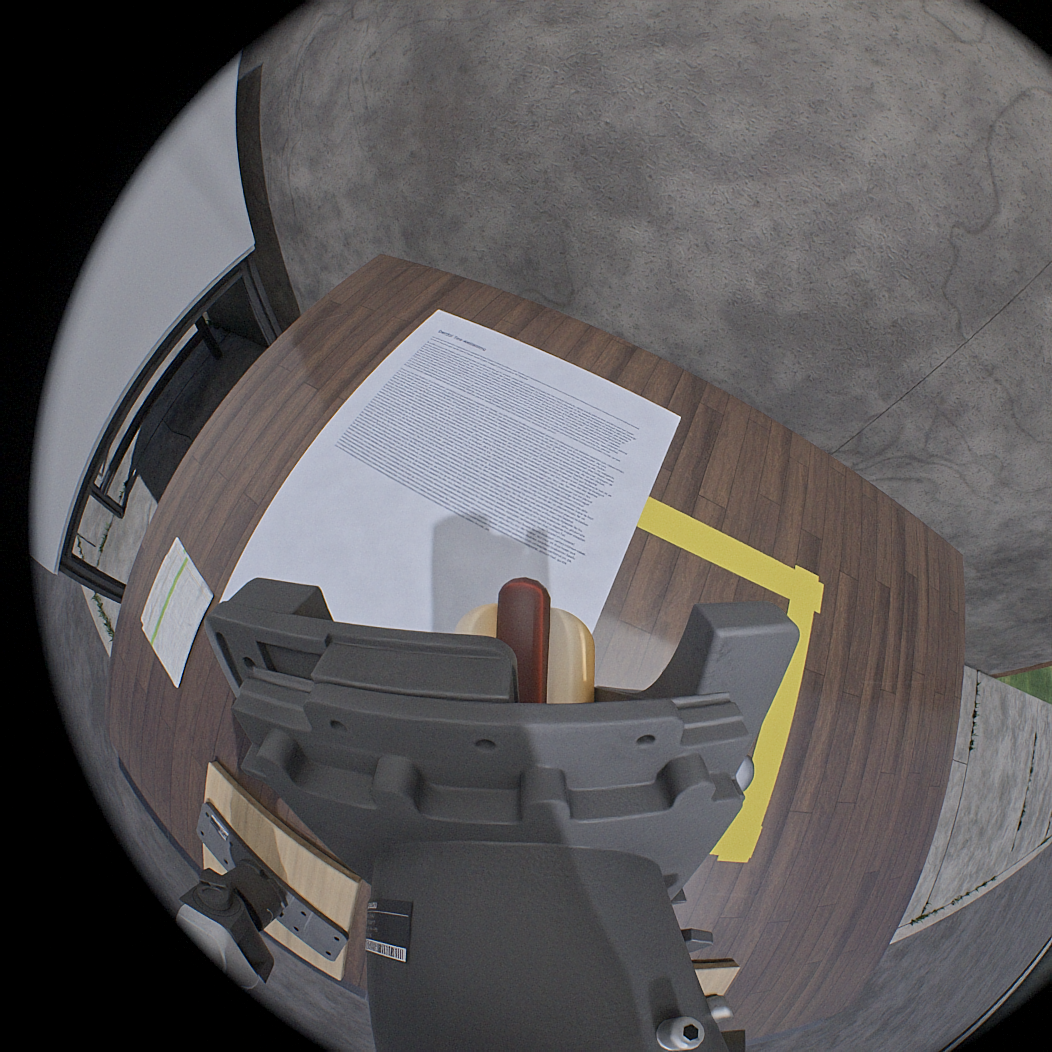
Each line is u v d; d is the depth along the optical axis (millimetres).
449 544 332
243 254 421
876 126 233
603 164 405
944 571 551
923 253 357
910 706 420
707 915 249
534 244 558
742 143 330
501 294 478
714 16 157
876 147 260
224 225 294
